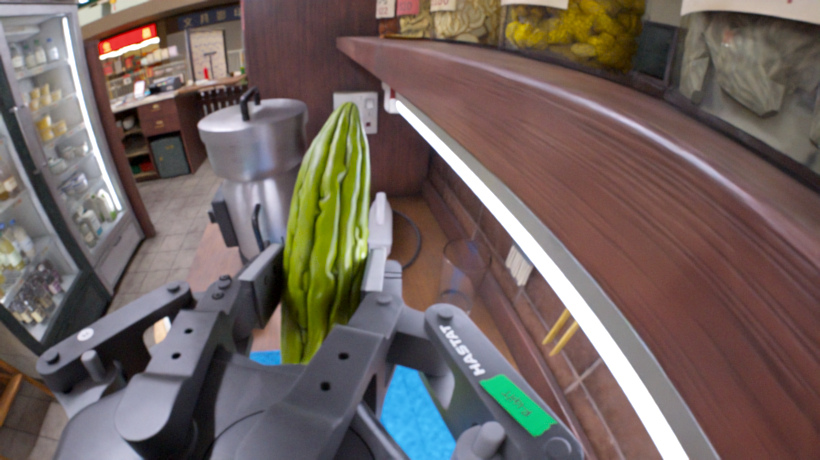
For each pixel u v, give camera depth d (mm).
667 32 133
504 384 56
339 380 52
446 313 80
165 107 2183
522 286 395
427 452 281
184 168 2611
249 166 366
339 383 51
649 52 156
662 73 151
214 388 51
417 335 80
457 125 68
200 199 2295
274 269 113
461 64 61
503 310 414
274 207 424
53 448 544
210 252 544
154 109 2153
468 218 546
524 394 53
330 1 448
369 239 545
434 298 485
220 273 500
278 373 58
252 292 97
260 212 419
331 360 57
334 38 494
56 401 719
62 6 664
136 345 63
